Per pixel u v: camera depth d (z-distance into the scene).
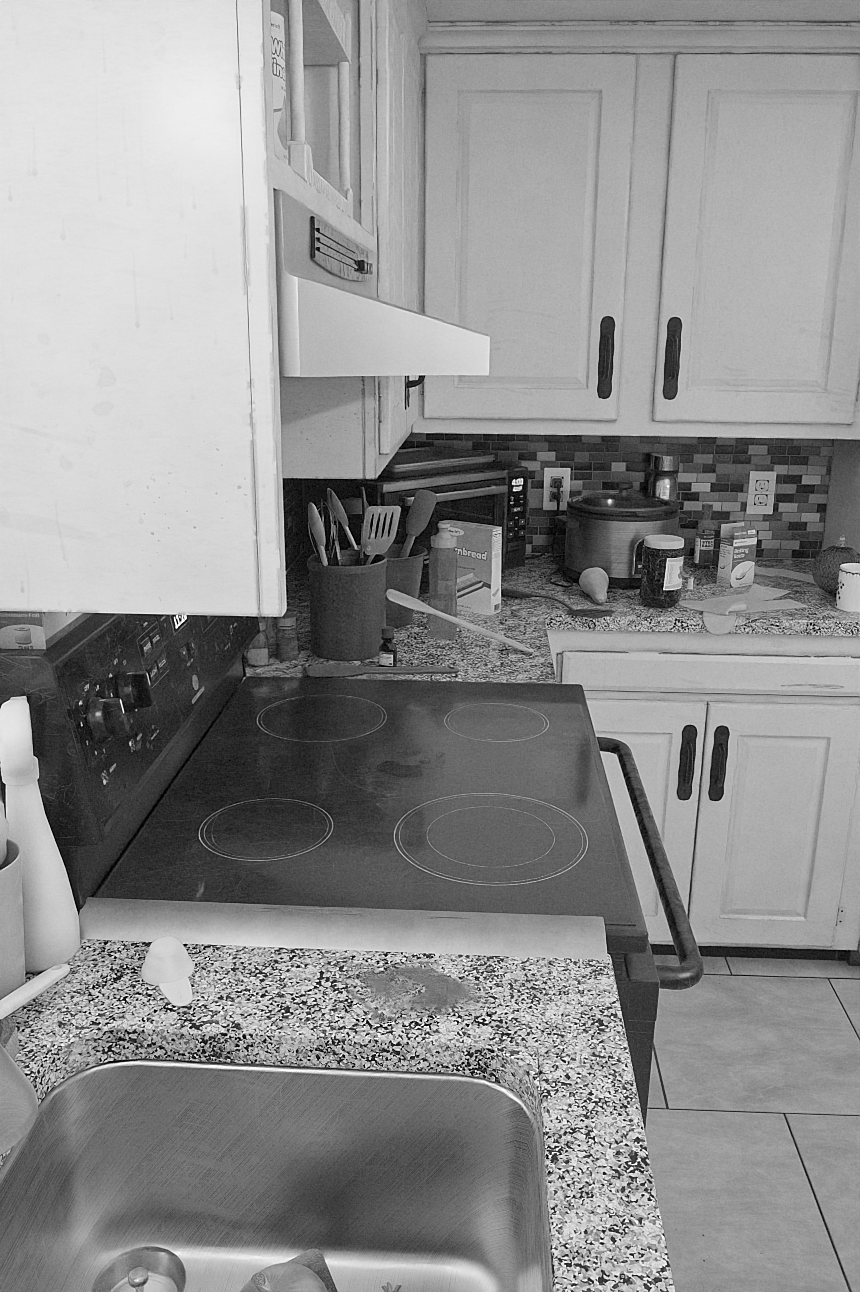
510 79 2.196
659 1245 0.685
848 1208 1.798
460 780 1.365
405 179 1.884
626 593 2.405
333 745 1.477
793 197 2.232
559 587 2.456
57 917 0.966
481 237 2.292
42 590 0.919
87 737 1.032
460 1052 0.886
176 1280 0.899
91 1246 0.917
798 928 2.410
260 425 0.866
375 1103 0.900
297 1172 0.923
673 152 2.219
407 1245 0.933
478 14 2.105
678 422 2.403
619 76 2.182
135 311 0.845
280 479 0.892
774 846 2.354
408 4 1.931
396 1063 0.893
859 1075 2.127
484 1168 0.903
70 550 0.907
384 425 1.692
